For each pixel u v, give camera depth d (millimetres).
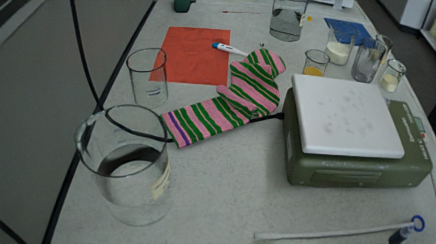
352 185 430
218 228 409
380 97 452
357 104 437
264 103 575
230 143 517
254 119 540
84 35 464
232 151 505
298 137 429
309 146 379
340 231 392
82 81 481
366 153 376
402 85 654
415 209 416
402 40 2669
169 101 584
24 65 308
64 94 422
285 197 445
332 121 410
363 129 400
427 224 392
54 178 404
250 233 404
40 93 353
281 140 523
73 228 395
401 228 356
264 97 586
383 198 436
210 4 890
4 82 273
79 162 478
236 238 399
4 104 277
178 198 441
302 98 441
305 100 438
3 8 244
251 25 803
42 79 354
